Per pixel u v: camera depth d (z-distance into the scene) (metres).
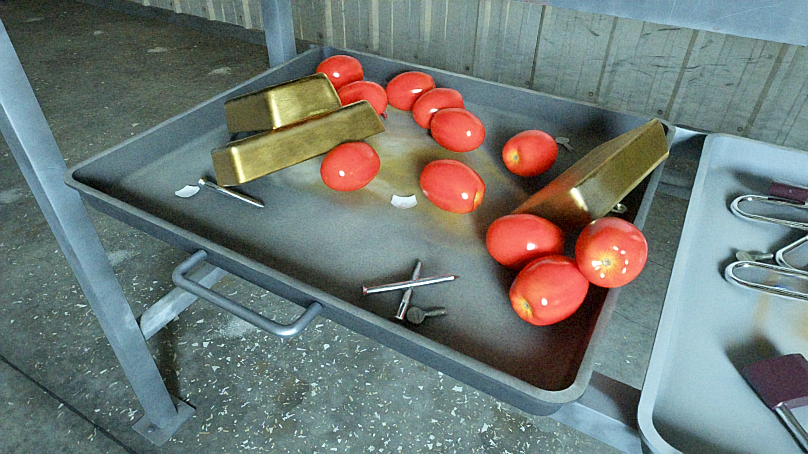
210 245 0.467
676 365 0.417
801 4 0.178
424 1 1.907
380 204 0.583
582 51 1.743
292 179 0.621
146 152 0.630
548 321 0.423
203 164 0.645
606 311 0.410
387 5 2.008
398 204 0.581
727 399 0.393
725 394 0.396
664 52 1.619
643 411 0.342
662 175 0.642
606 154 0.530
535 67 1.832
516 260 0.469
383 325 0.397
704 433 0.371
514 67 1.890
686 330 0.445
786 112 1.546
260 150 0.551
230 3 2.402
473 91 0.769
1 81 0.529
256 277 0.467
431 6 1.925
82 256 0.670
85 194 0.534
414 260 0.511
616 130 0.693
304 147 0.576
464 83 0.771
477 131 0.632
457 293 0.476
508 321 0.451
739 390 0.399
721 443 0.365
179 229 0.485
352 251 0.520
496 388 0.379
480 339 0.435
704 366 0.416
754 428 0.374
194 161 0.650
